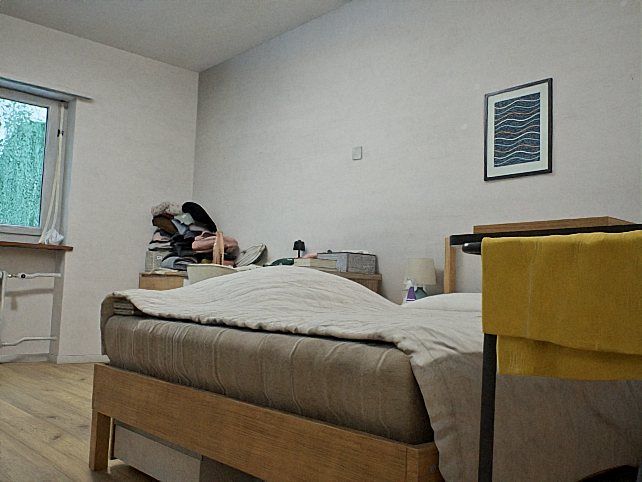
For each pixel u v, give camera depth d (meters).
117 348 2.055
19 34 4.937
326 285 2.186
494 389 1.037
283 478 1.358
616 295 0.785
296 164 4.766
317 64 4.678
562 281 0.833
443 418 1.122
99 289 5.283
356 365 1.226
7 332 4.997
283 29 4.967
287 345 1.404
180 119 5.873
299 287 2.129
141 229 5.562
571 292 0.817
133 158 5.539
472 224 3.517
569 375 0.847
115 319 2.112
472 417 1.154
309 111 4.702
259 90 5.226
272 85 5.091
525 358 0.884
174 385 1.746
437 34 3.827
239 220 5.286
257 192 5.122
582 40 3.119
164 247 5.465
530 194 3.262
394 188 3.986
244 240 5.205
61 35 5.158
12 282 5.038
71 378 4.252
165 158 5.751
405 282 3.577
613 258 0.790
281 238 4.828
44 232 5.141
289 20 4.800
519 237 0.895
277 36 5.097
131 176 5.519
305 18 4.755
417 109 3.897
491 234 0.980
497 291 0.908
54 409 3.164
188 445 1.663
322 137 4.562
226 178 5.496
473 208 3.521
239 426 1.497
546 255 0.851
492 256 0.918
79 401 3.409
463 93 3.641
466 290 3.510
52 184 5.244
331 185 4.443
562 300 0.826
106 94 5.397
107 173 5.373
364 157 4.215
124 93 5.508
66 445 2.456
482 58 3.562
